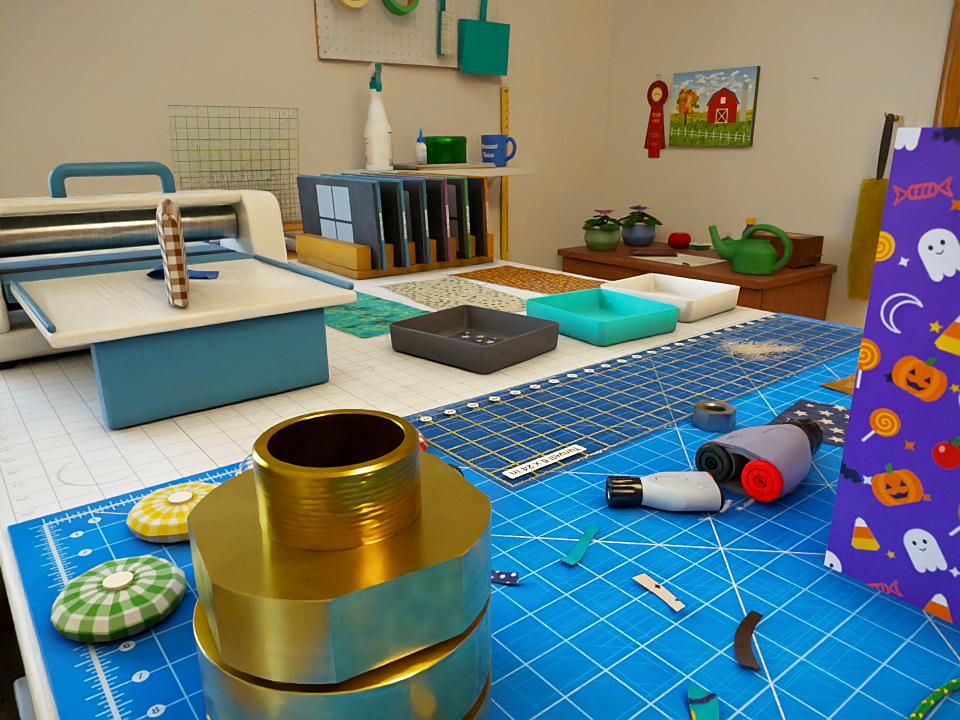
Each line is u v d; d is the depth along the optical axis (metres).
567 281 1.200
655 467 0.511
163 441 0.566
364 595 0.222
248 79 1.792
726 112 2.215
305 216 1.401
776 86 2.093
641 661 0.321
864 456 0.365
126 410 0.584
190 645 0.332
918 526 0.350
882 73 1.865
